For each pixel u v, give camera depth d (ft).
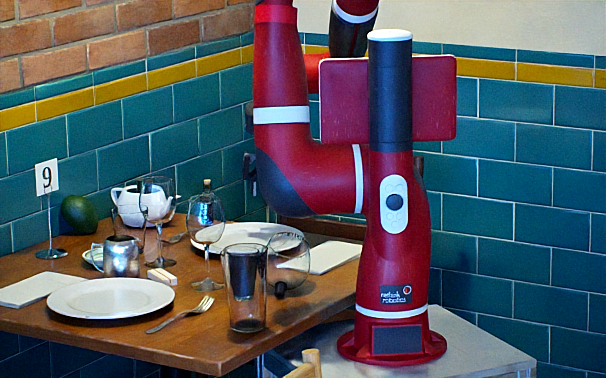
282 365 10.303
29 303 10.741
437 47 13.553
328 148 10.256
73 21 12.244
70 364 12.665
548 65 13.070
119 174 12.915
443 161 13.758
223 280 11.175
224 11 13.892
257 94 10.234
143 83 13.045
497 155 13.474
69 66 12.254
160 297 10.650
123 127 12.899
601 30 12.761
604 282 13.216
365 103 10.049
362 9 10.548
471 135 13.561
